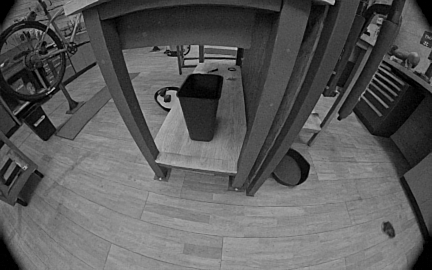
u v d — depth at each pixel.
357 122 1.342
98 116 1.210
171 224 0.627
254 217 0.670
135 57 2.699
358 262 0.395
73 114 1.230
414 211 0.464
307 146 1.038
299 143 1.060
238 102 1.041
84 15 0.199
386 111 0.947
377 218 0.547
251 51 1.027
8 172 0.429
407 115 0.843
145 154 0.622
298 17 0.196
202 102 0.543
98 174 0.775
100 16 0.212
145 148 0.583
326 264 0.442
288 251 0.528
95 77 1.996
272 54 0.262
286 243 0.559
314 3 0.183
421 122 0.697
